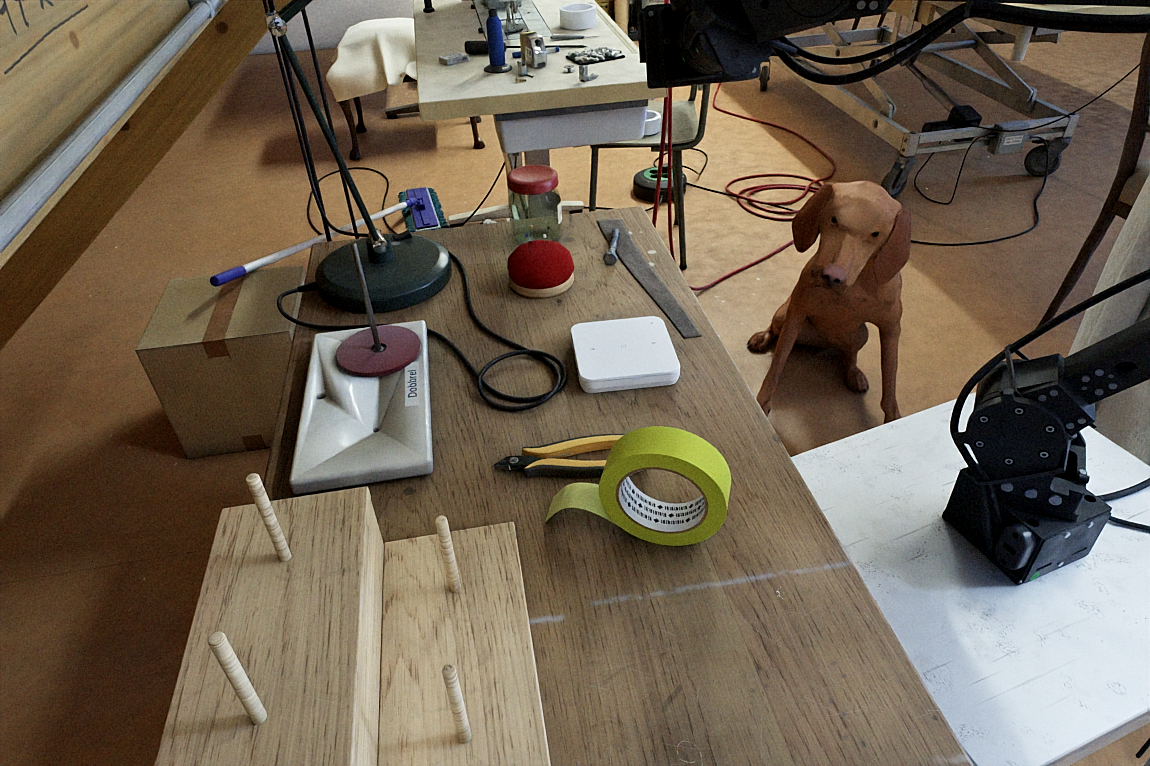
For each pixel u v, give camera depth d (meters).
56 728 1.402
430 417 0.717
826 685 0.501
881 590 0.725
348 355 0.777
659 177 1.878
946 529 0.780
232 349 1.789
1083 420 0.641
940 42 3.616
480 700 0.490
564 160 3.442
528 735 0.470
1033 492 0.687
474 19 2.230
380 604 0.545
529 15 2.238
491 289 0.919
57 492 1.884
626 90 1.709
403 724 0.479
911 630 0.690
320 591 0.485
